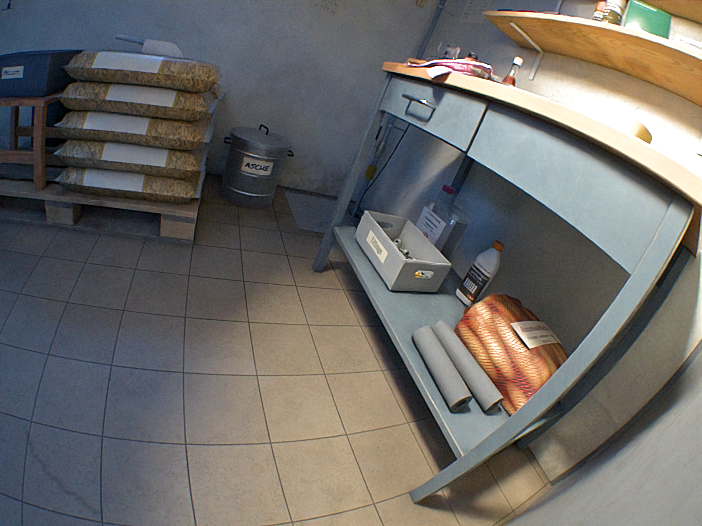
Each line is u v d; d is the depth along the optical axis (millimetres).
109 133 780
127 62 677
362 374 930
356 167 1087
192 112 869
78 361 551
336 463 648
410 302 948
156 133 852
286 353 892
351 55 1606
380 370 970
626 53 503
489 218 1178
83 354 574
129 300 789
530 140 477
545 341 707
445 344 771
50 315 590
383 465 680
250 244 1293
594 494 285
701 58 244
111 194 907
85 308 680
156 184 963
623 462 312
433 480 566
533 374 635
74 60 581
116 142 839
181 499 434
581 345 362
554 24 645
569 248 854
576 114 368
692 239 347
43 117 636
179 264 1016
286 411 728
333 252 1496
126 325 716
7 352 422
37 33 751
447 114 672
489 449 467
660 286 524
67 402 455
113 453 435
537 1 881
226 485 505
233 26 1293
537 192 465
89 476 361
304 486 571
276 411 717
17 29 639
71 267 758
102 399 518
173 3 1080
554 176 434
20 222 744
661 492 116
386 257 977
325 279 1287
